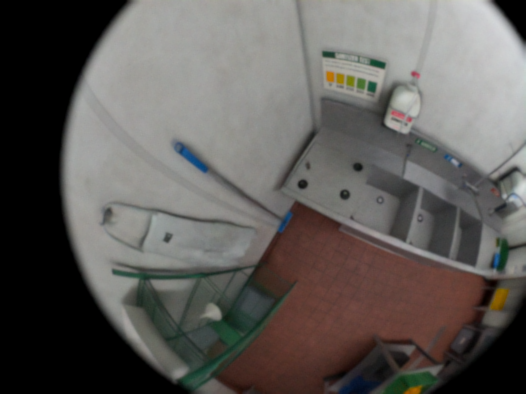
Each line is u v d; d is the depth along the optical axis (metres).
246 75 0.470
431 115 0.601
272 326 1.066
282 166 1.084
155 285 0.264
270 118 0.738
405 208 0.936
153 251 0.278
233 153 0.608
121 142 0.146
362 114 0.853
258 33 0.384
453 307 0.719
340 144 1.058
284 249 1.555
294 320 1.112
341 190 0.908
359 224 0.784
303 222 1.690
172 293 0.360
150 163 0.262
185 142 0.370
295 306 1.209
